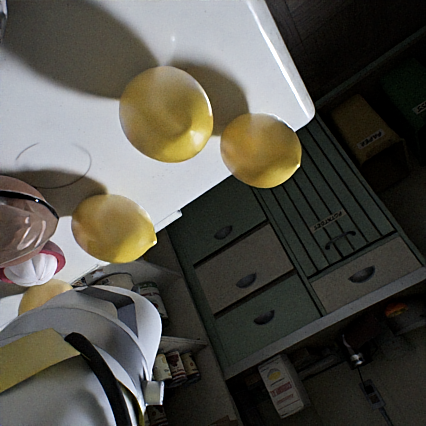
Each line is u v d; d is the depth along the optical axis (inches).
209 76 13.95
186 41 12.58
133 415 7.08
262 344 68.04
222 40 13.03
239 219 76.25
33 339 6.90
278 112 16.75
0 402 5.67
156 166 16.62
